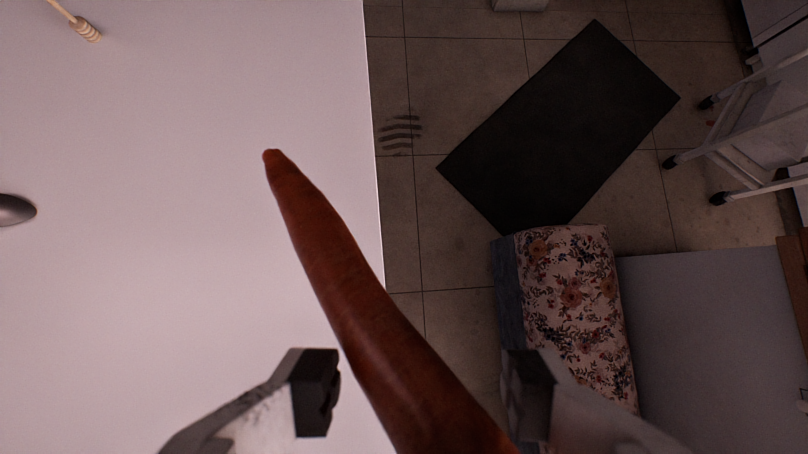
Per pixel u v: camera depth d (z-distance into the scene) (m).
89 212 0.382
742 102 1.321
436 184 1.360
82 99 0.404
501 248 1.164
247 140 0.416
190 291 0.377
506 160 1.407
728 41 1.651
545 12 1.571
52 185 0.383
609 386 0.841
